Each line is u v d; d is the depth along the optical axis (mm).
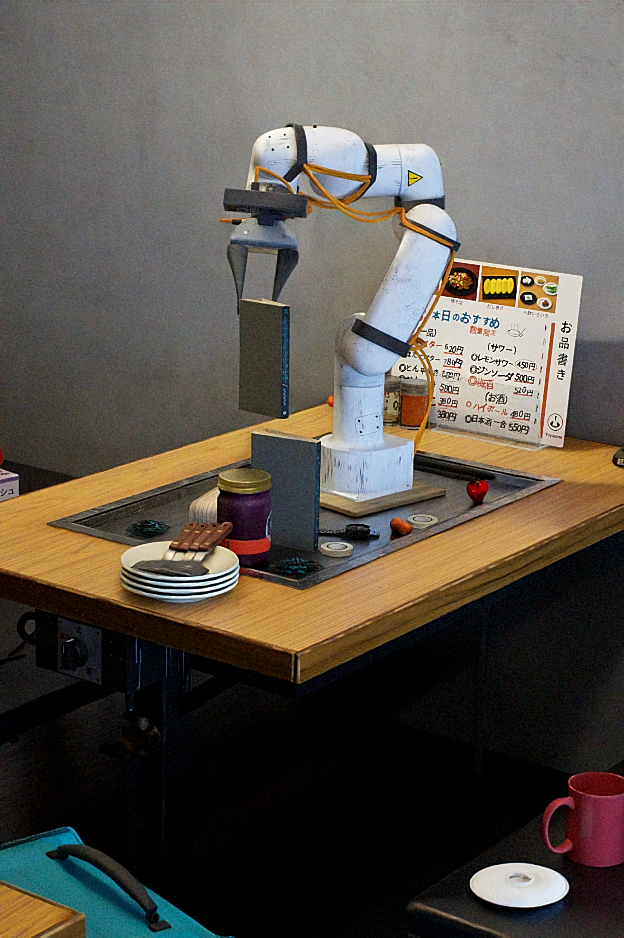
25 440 4503
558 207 3619
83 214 4273
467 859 3624
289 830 3717
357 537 3106
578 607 3760
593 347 3634
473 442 3625
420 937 2555
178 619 2705
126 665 2790
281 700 3698
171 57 4055
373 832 3718
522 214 3664
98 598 2780
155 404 4261
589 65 3529
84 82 4199
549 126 3597
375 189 3196
